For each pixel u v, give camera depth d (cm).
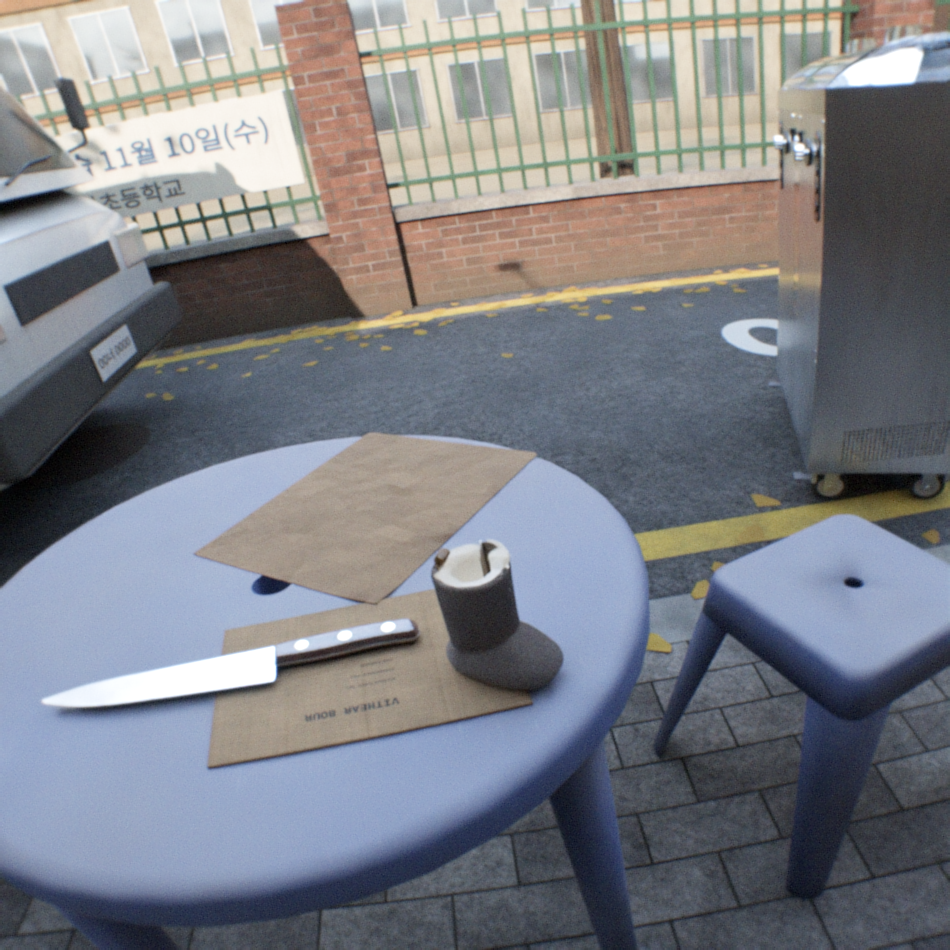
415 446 92.9
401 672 56.0
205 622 65.2
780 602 87.8
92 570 75.8
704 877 97.6
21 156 212.7
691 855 101.2
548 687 53.1
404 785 46.4
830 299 148.9
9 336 179.0
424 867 43.9
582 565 66.2
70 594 72.0
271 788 47.2
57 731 53.9
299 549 74.4
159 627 65.2
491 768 46.9
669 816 108.1
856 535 97.8
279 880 40.8
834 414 164.5
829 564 93.1
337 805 45.4
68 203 236.2
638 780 115.4
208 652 61.2
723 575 94.3
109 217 249.9
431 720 51.1
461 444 91.6
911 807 101.7
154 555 77.1
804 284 168.8
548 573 65.7
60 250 211.6
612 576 64.1
